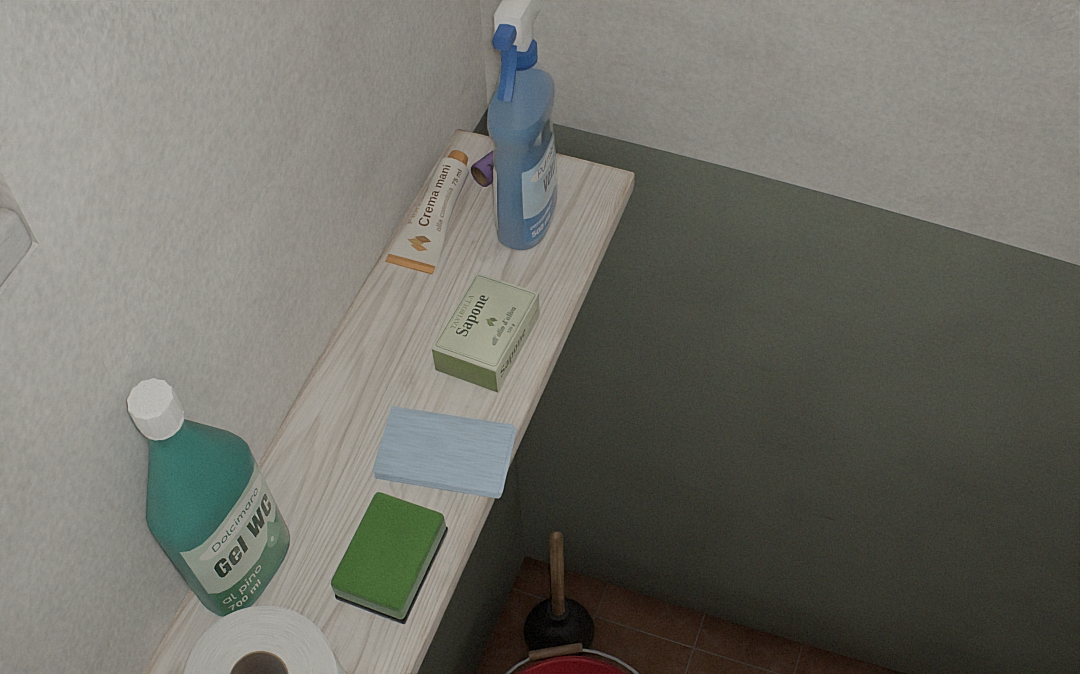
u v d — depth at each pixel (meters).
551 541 1.763
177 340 0.759
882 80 1.033
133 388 0.677
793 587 1.913
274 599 0.862
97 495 0.707
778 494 1.687
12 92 0.528
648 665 2.066
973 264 1.174
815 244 1.241
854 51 1.019
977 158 1.061
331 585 0.841
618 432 1.708
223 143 0.746
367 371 0.993
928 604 1.798
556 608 1.983
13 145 0.541
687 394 1.563
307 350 0.975
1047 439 1.355
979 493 1.499
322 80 0.859
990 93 0.996
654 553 1.994
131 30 0.610
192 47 0.675
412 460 0.927
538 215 1.041
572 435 1.764
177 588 0.849
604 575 2.146
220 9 0.692
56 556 0.675
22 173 0.555
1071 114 0.976
